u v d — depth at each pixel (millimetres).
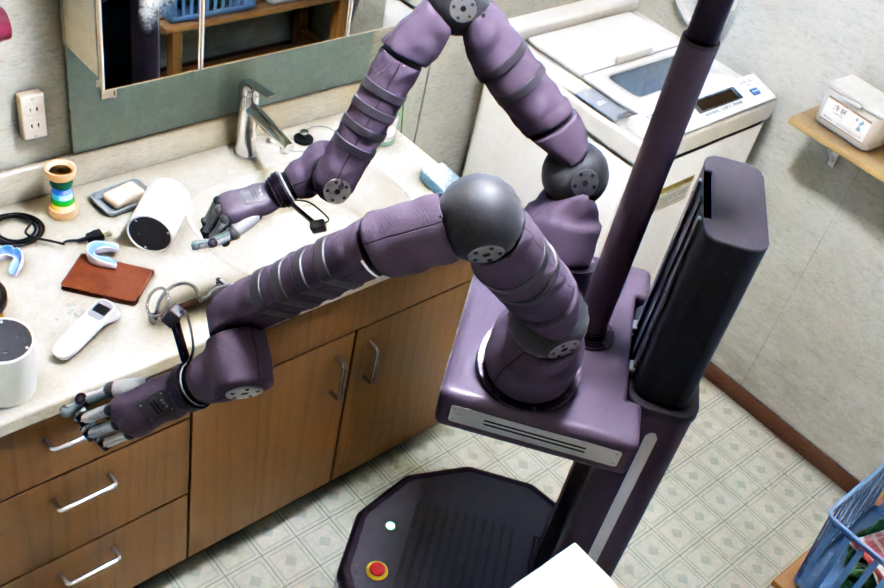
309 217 1728
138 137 2128
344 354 2196
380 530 2241
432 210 1110
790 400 2985
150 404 1295
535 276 1211
